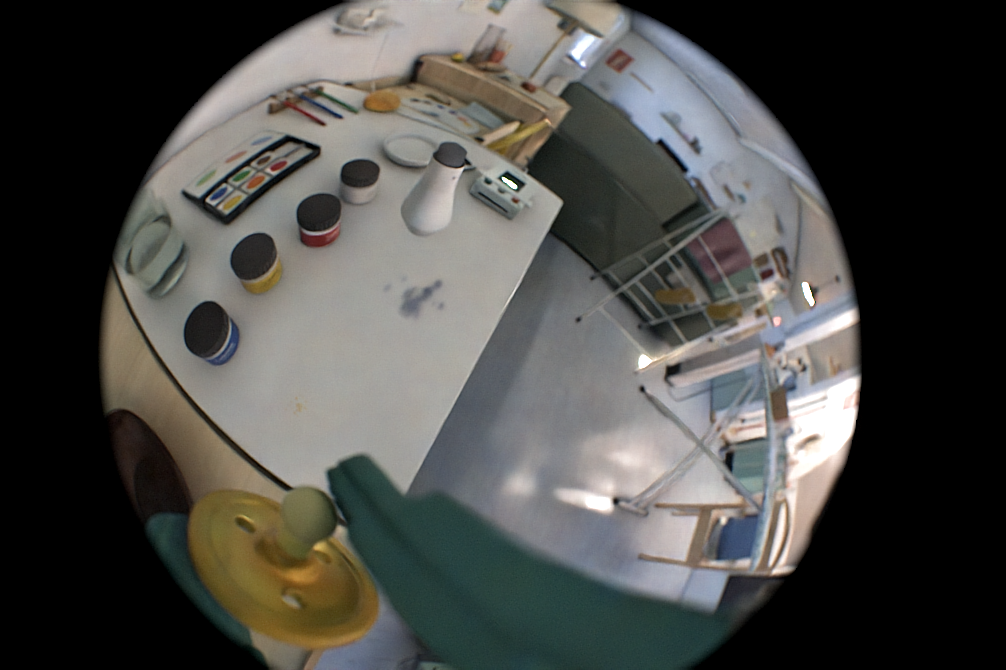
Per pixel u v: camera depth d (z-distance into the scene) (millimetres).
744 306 1219
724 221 715
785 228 2095
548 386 1260
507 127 533
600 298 1655
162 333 132
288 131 248
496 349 1196
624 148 962
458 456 989
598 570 1078
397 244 275
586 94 797
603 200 1252
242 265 159
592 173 1147
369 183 242
